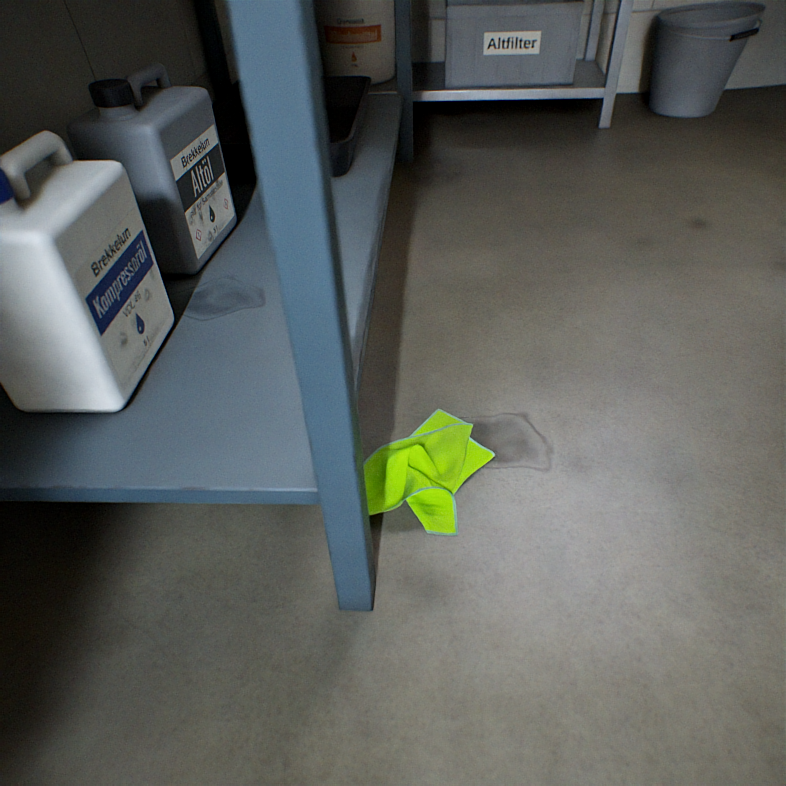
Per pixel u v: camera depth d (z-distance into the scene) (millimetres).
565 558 751
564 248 1354
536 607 703
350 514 589
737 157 1727
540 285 1239
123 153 812
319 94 367
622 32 1778
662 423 925
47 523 818
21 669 671
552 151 1809
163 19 1392
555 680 640
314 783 576
